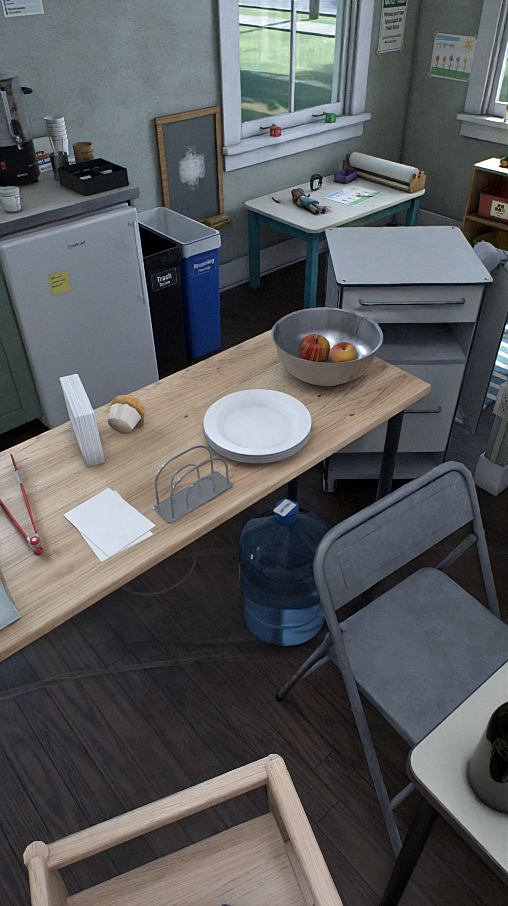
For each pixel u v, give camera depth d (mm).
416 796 1567
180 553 2182
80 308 2448
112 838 856
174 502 1152
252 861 993
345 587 1255
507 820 861
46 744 1680
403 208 3563
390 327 2152
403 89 3933
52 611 978
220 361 1527
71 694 1788
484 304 2100
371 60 3645
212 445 1244
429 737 949
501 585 2057
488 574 1476
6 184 2383
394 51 3729
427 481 1332
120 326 2614
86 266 2378
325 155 3767
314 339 1464
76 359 2550
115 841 858
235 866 988
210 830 1515
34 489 1190
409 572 2104
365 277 1836
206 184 3296
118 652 1889
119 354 2681
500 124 3572
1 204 2262
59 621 981
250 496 1169
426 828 1032
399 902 1399
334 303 2004
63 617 983
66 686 1807
